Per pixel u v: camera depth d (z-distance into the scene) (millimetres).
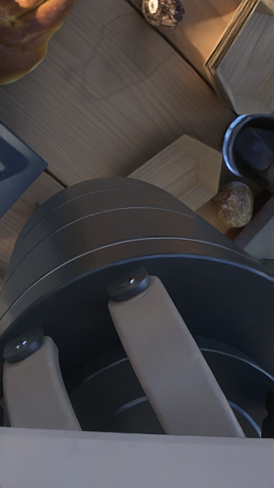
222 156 587
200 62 556
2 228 598
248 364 170
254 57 539
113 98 556
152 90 561
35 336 175
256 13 515
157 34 532
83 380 174
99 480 103
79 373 185
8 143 469
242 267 175
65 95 543
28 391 160
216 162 596
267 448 111
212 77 540
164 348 147
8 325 185
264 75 552
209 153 592
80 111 555
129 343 152
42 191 589
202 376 141
